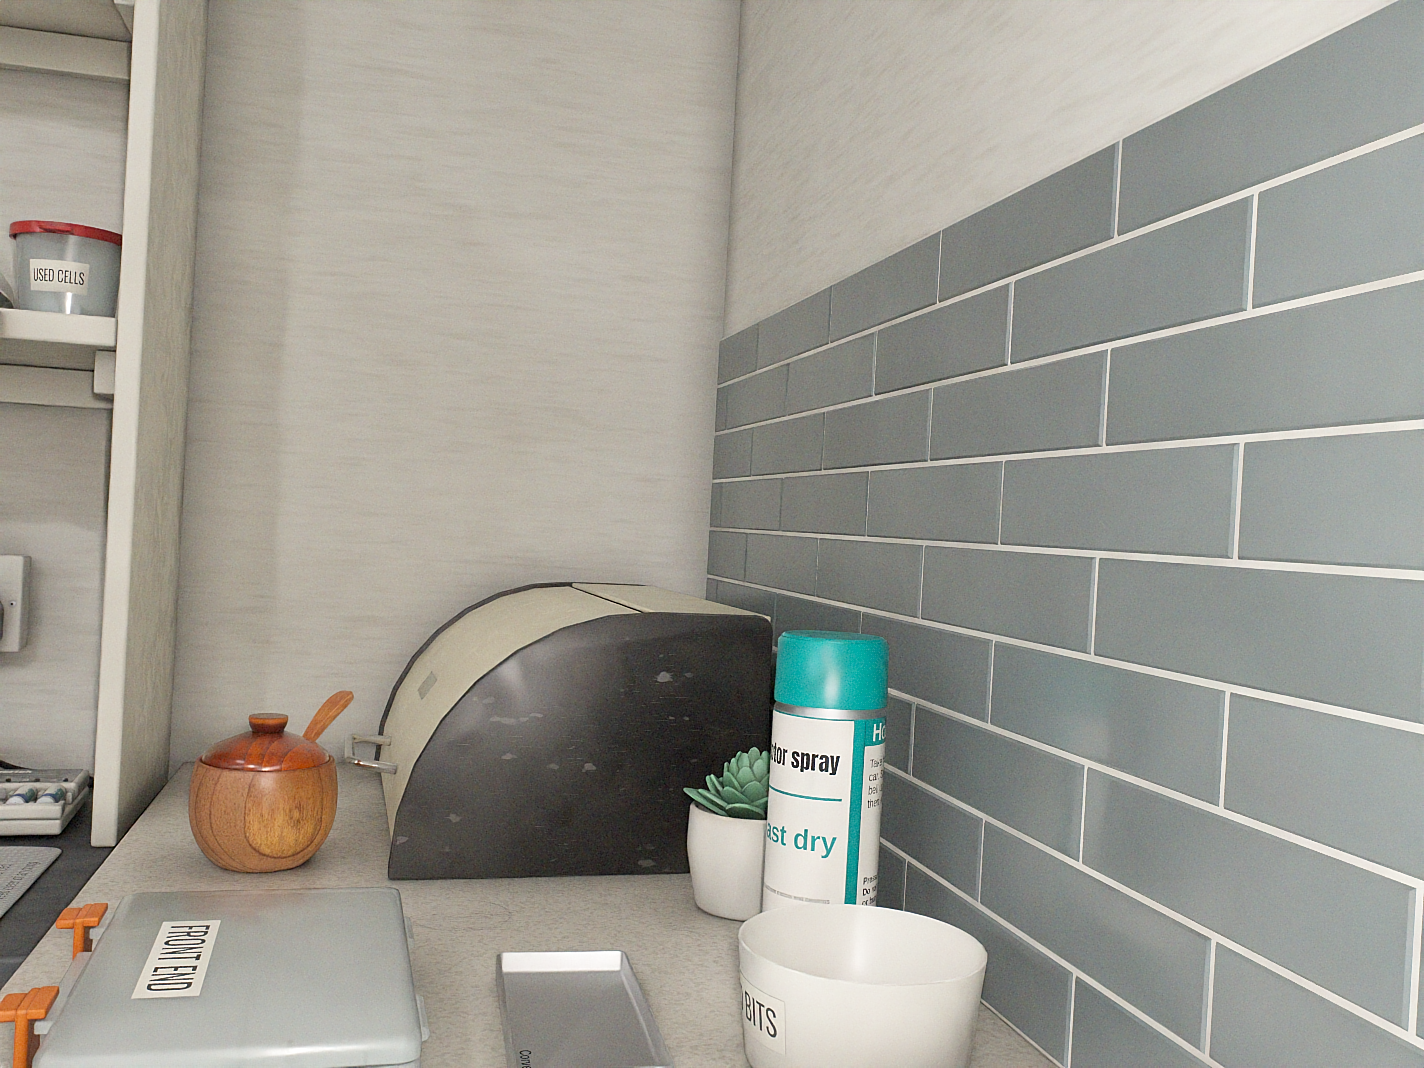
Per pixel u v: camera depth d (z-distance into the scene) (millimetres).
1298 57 479
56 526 1172
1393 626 420
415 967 694
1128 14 601
